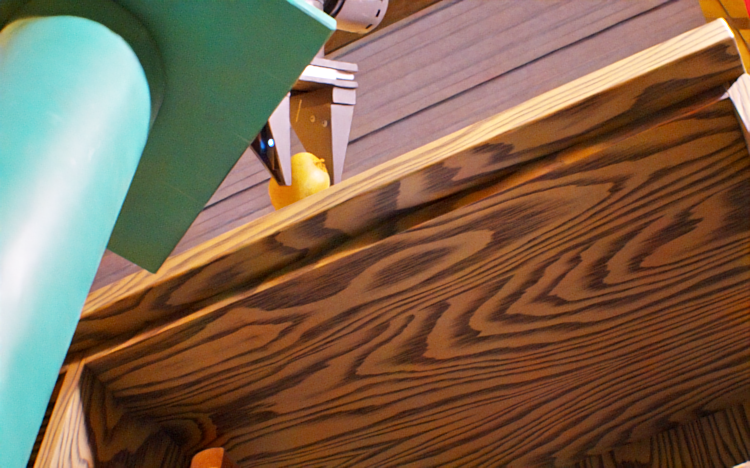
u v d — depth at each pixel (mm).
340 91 888
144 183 666
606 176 683
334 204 724
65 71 513
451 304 774
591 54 2036
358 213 726
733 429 819
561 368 812
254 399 837
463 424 851
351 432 858
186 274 761
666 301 770
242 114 635
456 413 843
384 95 2100
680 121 657
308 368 815
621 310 775
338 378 821
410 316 781
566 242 716
